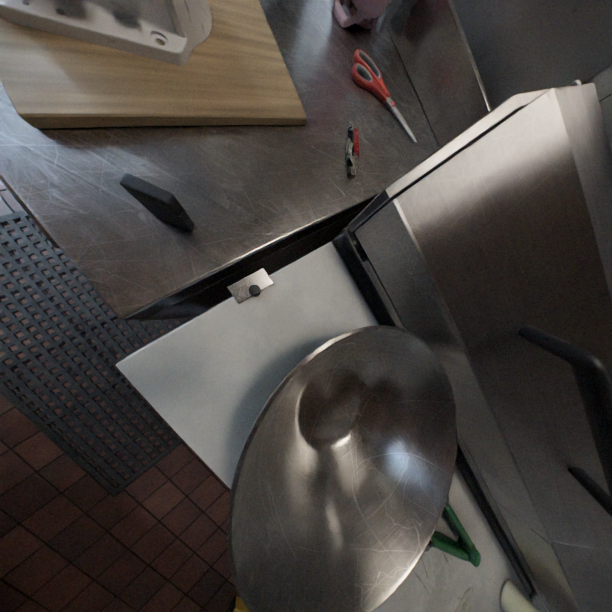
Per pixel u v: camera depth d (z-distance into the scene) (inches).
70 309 28.40
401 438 7.65
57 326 27.65
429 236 5.51
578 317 4.96
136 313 6.09
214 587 33.52
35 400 26.05
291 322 7.74
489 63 12.36
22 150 5.11
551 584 10.91
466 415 8.37
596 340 5.01
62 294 28.26
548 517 8.11
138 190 4.72
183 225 6.25
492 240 5.00
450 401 6.60
